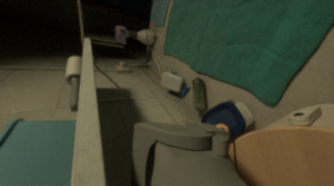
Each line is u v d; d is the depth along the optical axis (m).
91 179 0.082
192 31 0.541
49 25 1.755
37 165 0.114
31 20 1.650
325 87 0.246
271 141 0.142
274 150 0.140
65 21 1.817
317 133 0.112
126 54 1.305
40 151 0.125
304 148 0.119
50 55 0.830
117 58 1.107
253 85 0.352
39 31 1.357
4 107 0.385
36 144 0.130
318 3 0.241
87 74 0.214
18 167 0.108
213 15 0.443
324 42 0.243
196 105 0.490
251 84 0.356
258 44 0.335
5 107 0.386
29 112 0.389
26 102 0.422
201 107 0.484
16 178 0.101
